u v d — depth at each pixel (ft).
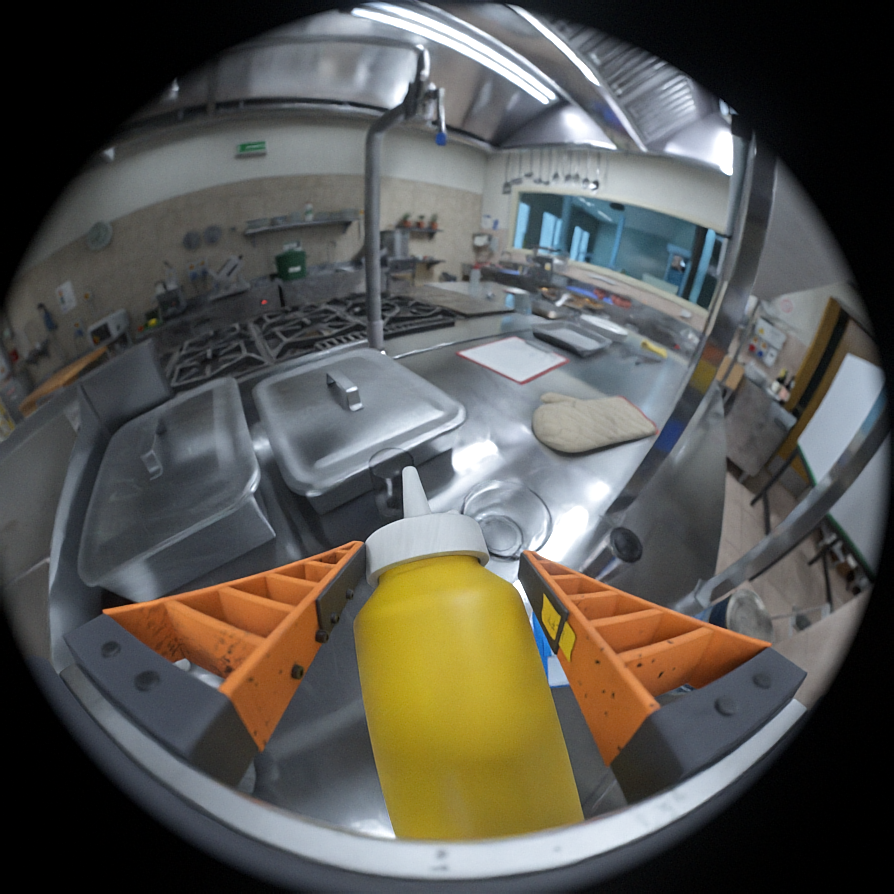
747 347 5.256
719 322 0.512
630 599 0.185
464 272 13.365
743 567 0.630
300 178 6.167
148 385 1.012
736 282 0.403
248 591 0.190
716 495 1.321
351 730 0.525
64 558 0.366
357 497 1.162
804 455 2.769
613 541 0.789
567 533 1.068
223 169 4.271
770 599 2.726
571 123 2.806
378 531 0.328
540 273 9.760
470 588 0.251
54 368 3.367
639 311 8.096
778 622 2.271
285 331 2.887
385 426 1.162
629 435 1.615
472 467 1.330
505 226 11.068
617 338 3.481
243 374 2.213
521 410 1.849
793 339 3.604
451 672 0.193
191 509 0.656
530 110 2.928
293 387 1.391
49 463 0.517
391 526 0.320
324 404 1.271
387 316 3.150
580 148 3.065
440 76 1.946
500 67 1.681
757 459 4.729
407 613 0.232
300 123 4.471
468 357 2.434
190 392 1.158
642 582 0.879
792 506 4.651
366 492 1.185
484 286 6.037
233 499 0.695
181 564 0.687
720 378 5.564
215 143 3.357
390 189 8.388
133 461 0.758
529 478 1.384
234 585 0.179
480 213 11.558
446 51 1.315
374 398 1.322
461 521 0.332
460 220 11.287
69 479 0.512
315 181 6.566
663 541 1.089
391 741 0.166
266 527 0.896
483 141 4.152
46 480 0.514
